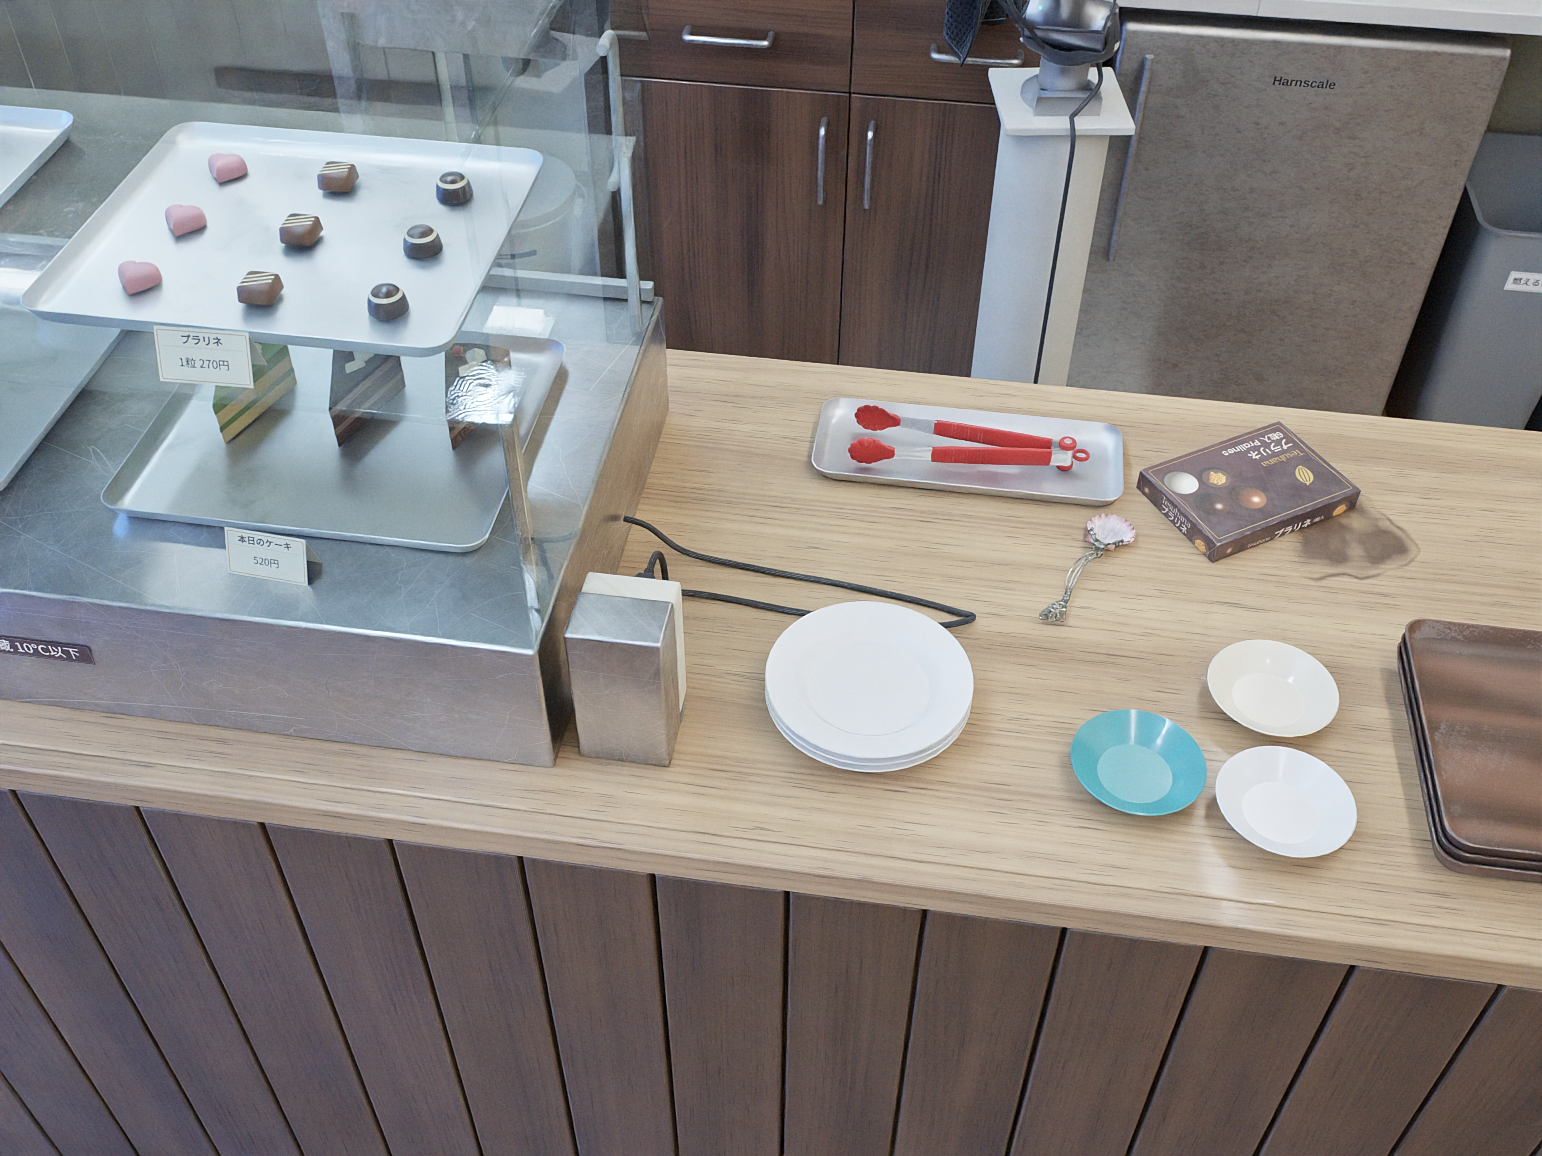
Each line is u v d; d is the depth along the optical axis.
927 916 1.091
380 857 1.143
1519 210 2.705
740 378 1.480
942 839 1.090
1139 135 2.294
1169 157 2.311
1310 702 1.175
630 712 1.095
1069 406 1.452
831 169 2.422
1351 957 1.044
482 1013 1.290
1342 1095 1.174
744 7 2.257
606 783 1.124
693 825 1.097
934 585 1.276
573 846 1.092
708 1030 1.252
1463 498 1.359
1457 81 2.165
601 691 1.083
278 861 1.180
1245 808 1.105
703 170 2.458
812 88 2.331
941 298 2.560
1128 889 1.060
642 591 1.085
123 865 1.208
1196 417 1.441
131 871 1.212
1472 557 1.304
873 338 2.637
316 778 1.126
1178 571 1.290
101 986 1.361
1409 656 1.166
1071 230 2.088
